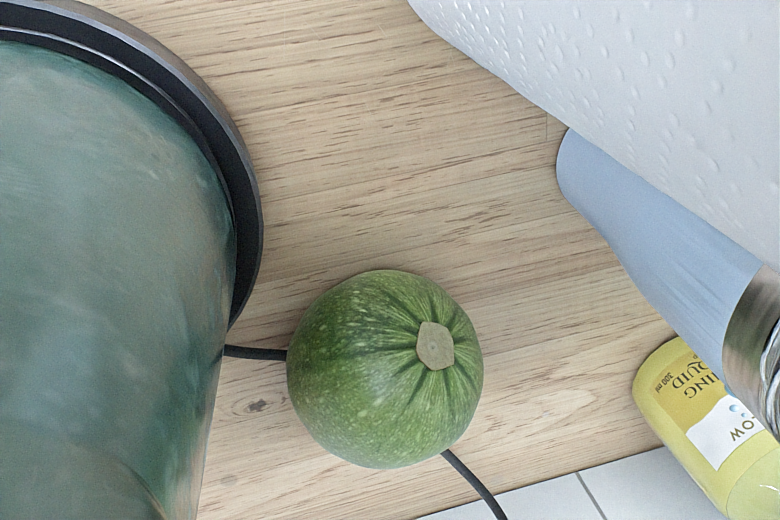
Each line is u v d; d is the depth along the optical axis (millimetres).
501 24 163
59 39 235
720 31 85
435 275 343
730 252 204
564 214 343
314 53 272
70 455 108
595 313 384
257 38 264
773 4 75
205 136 262
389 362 262
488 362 383
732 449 339
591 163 291
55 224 150
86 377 124
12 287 129
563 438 432
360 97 286
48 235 146
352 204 310
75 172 170
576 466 450
